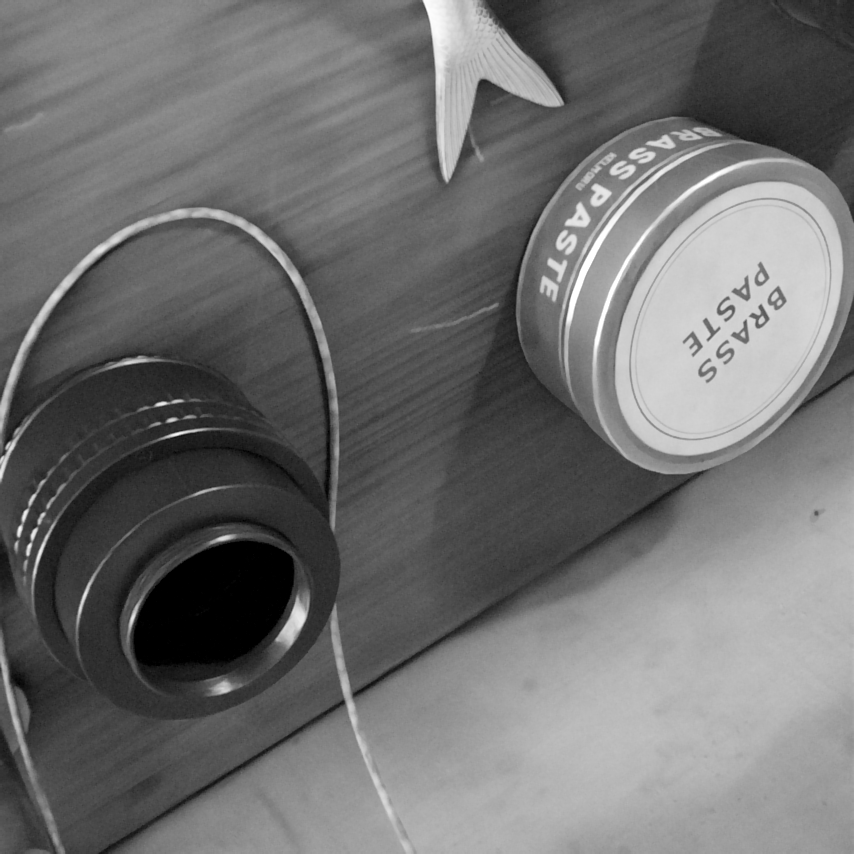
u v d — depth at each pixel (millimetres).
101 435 268
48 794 330
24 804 278
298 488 282
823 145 412
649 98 360
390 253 329
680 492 444
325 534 282
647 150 347
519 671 392
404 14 304
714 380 363
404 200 325
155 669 289
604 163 349
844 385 476
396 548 371
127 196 280
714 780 352
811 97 400
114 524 254
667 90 363
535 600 414
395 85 310
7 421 283
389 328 339
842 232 370
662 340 343
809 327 379
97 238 280
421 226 332
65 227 274
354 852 348
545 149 346
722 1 362
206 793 370
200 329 305
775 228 352
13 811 274
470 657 399
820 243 366
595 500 415
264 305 313
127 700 266
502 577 403
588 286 332
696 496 442
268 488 267
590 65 343
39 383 284
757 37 376
